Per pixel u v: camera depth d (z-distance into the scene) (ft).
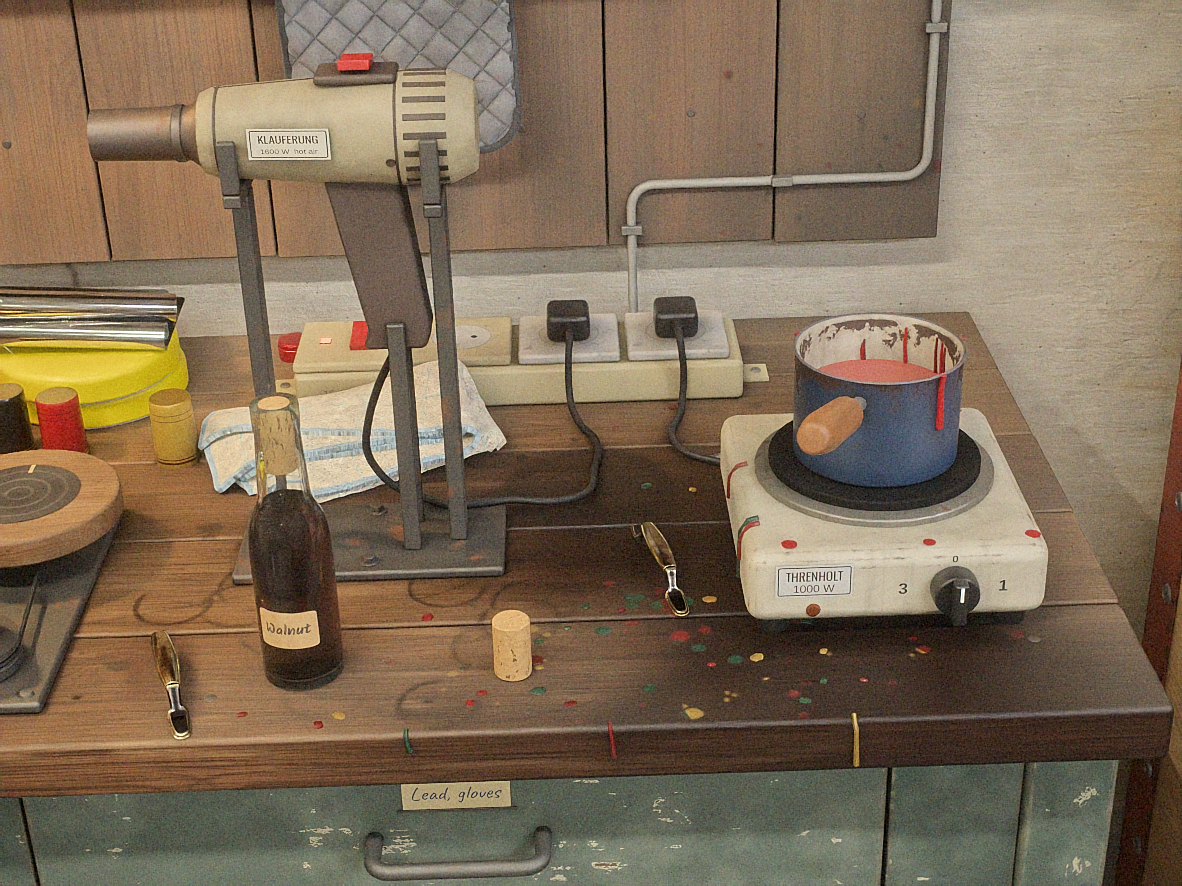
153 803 3.857
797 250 5.410
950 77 5.179
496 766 3.689
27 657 3.882
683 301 4.999
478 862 3.808
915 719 3.661
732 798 3.885
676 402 4.951
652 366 4.907
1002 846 3.983
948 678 3.772
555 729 3.657
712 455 4.640
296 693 3.785
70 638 3.970
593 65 5.007
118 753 3.653
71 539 4.095
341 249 5.239
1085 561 4.168
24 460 4.377
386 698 3.761
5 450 4.720
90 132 3.785
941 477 3.994
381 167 3.773
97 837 3.896
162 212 5.176
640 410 4.914
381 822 3.894
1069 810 3.916
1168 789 5.748
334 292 5.436
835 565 3.821
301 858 3.934
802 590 3.847
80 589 4.122
